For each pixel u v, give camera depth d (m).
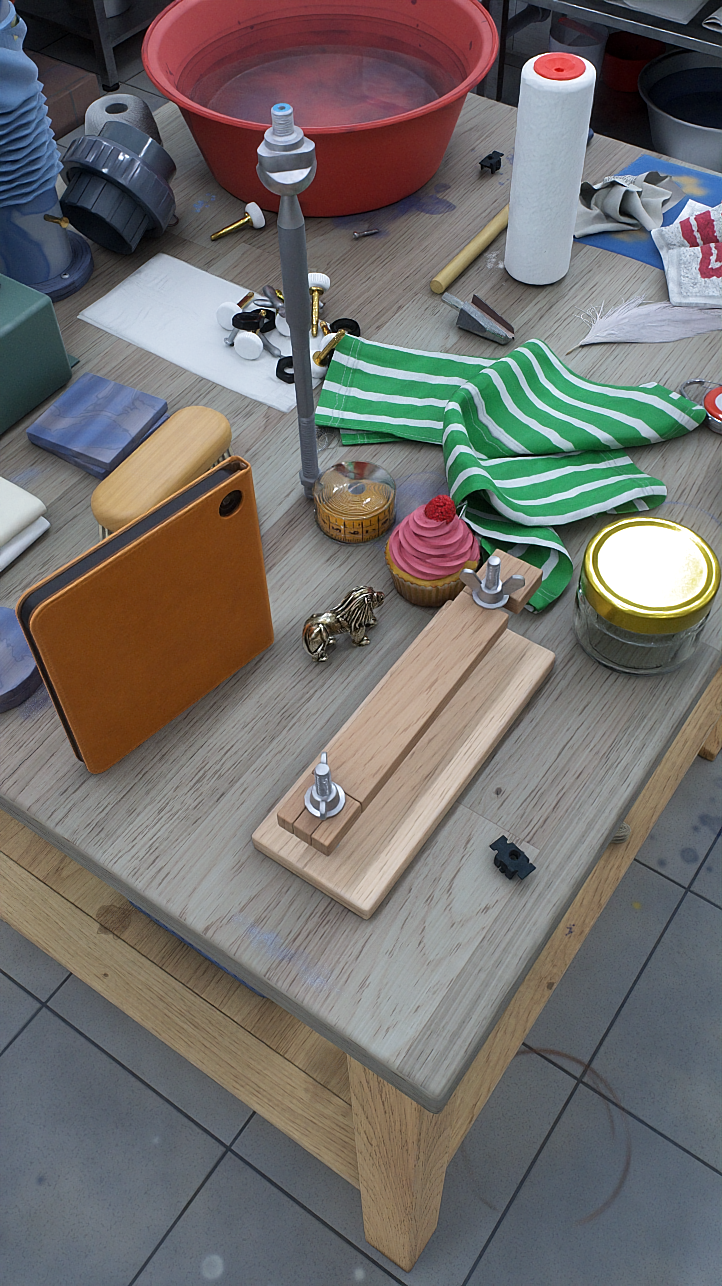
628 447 0.891
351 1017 0.624
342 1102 1.135
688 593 0.714
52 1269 1.264
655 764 0.733
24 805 0.709
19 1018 1.435
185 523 0.636
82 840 0.693
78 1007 1.442
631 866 1.544
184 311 1.003
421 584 0.771
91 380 0.924
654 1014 1.422
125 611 0.643
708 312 0.985
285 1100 1.137
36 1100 1.374
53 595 0.595
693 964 1.460
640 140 2.357
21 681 0.743
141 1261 1.267
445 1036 0.617
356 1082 0.785
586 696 0.749
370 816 0.681
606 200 1.062
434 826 0.686
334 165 1.021
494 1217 1.287
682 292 0.994
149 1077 1.388
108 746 0.708
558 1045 1.401
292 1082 1.148
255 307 1.005
